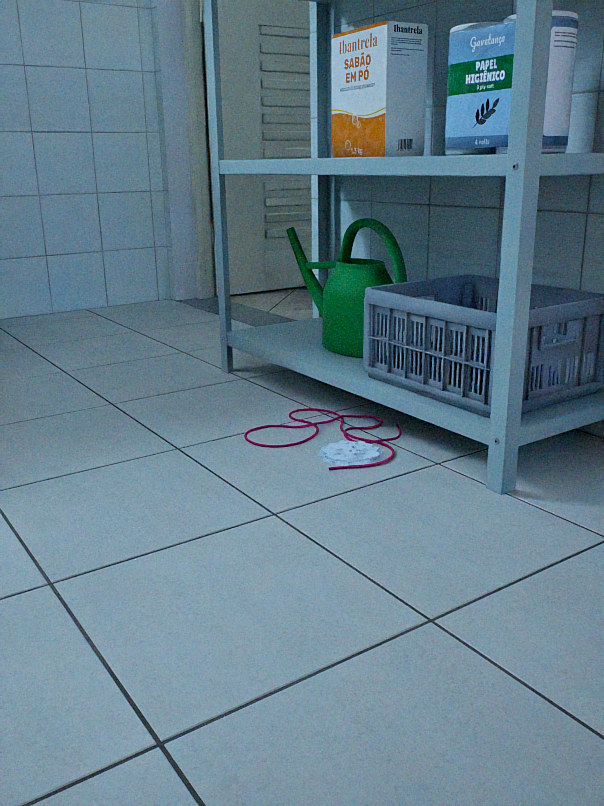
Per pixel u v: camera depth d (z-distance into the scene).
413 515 1.100
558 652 0.791
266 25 2.703
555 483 1.200
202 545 1.025
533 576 0.935
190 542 1.033
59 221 2.580
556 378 1.245
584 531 1.045
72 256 2.633
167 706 0.722
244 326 2.383
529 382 1.200
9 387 1.769
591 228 1.331
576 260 1.368
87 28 2.480
